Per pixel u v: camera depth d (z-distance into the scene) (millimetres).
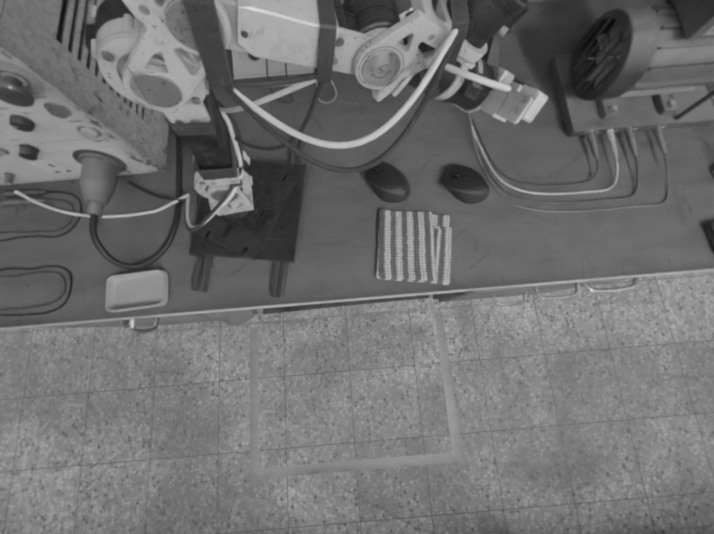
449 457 1254
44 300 570
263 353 1354
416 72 280
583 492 1220
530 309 1376
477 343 1348
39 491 1252
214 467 1260
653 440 1255
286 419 1295
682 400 1286
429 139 629
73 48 425
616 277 567
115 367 1351
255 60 622
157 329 1384
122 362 1356
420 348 1348
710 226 566
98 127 474
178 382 1334
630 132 601
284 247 557
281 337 1368
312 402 1308
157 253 574
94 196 530
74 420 1307
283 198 568
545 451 1253
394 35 239
